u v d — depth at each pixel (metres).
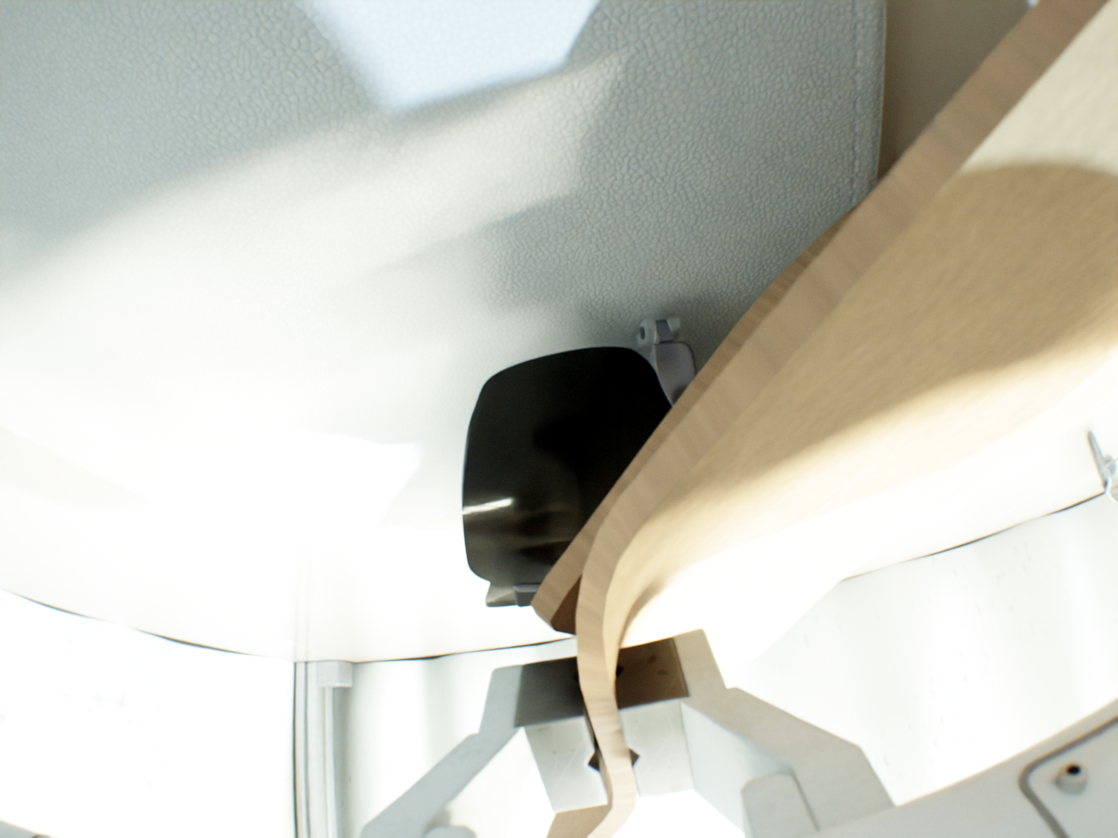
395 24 0.058
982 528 0.379
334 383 0.120
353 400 0.126
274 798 0.458
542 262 0.096
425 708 0.552
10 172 0.060
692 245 0.096
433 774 0.060
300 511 0.179
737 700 0.063
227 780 0.433
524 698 0.074
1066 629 0.348
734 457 0.051
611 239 0.093
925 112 0.077
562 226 0.090
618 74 0.067
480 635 0.450
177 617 0.344
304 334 0.105
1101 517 0.384
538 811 0.068
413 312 0.104
